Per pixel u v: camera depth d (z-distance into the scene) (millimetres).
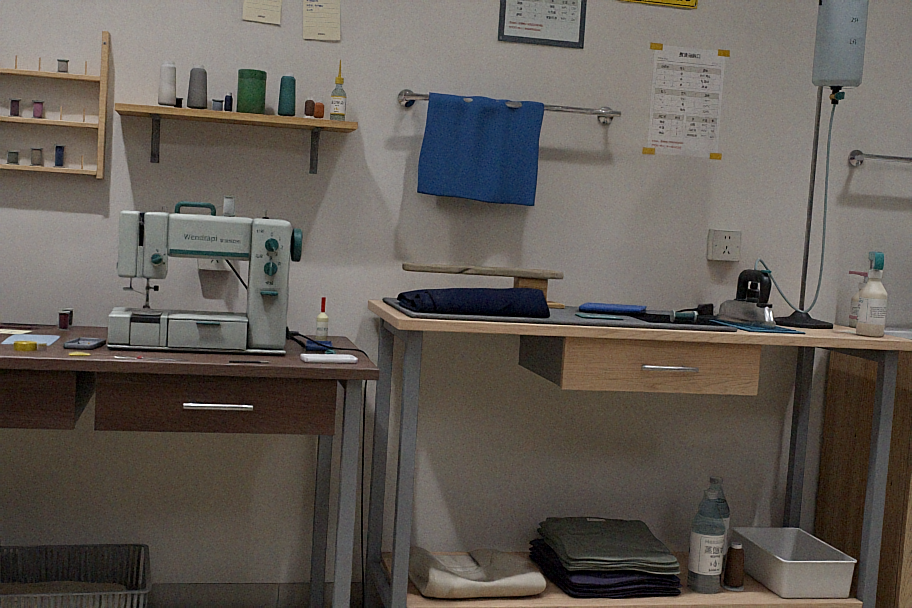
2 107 2798
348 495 2471
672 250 3197
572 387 2662
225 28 2892
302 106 2949
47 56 2810
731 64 3186
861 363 3145
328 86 2959
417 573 2769
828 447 3290
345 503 2471
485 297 2598
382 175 3008
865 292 2832
